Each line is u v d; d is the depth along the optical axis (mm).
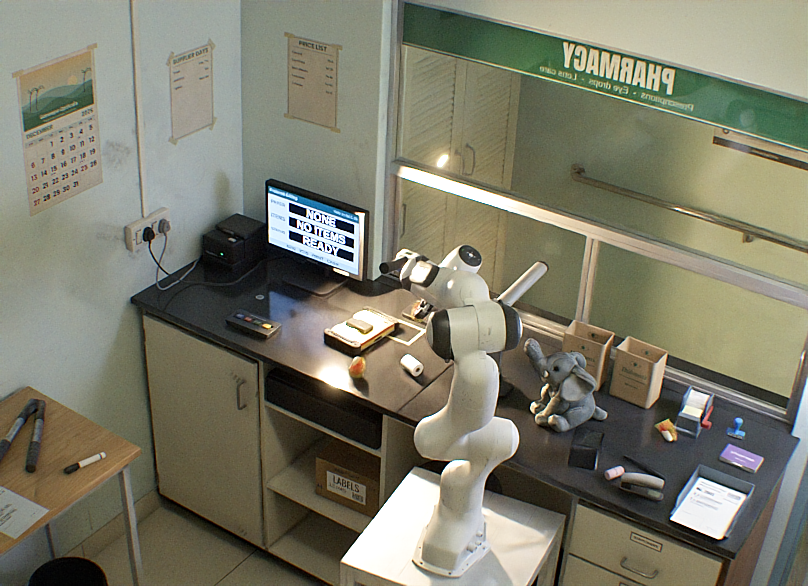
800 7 2726
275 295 3801
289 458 3882
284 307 3737
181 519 4198
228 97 3861
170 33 3508
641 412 3315
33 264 3319
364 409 3424
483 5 3243
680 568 2934
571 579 3172
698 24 2903
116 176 3512
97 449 3178
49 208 3304
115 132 3444
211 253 3931
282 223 3845
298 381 3534
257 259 4009
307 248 3828
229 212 4075
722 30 2873
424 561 2865
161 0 3422
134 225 3624
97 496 3918
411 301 3808
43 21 3044
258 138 3953
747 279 3179
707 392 3407
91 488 3058
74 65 3203
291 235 3844
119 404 3874
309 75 3710
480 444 2740
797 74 2805
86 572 3580
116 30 3302
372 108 3623
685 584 2947
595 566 3102
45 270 3370
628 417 3291
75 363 3616
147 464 4117
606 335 3397
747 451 3142
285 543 3980
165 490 4137
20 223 3221
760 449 3175
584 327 3424
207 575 3950
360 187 3786
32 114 3126
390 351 3540
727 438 3217
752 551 3219
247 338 3565
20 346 3374
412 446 3558
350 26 3537
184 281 3822
